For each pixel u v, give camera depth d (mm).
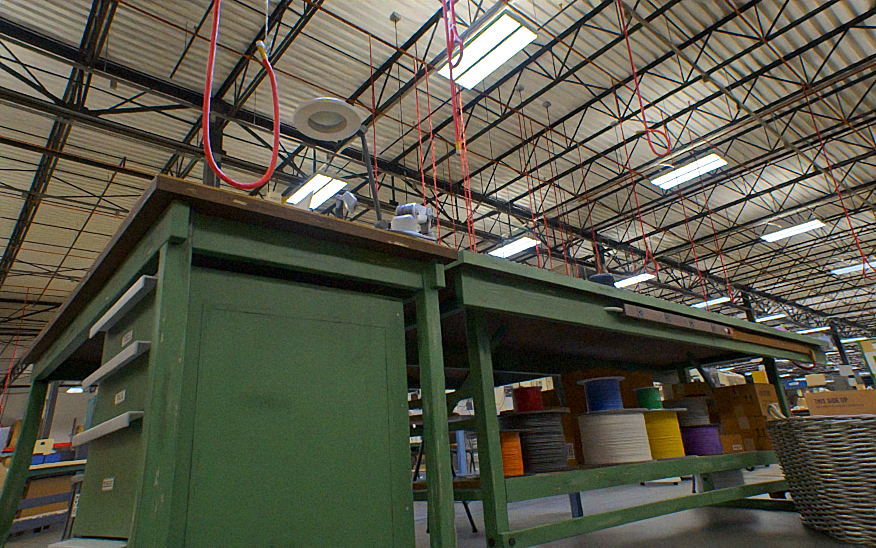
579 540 2402
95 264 1321
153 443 898
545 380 6750
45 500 6371
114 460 1101
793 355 3028
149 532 862
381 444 1235
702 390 3238
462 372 3343
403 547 1198
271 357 1125
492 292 1539
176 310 980
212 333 1061
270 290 1166
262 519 1024
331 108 1360
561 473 1720
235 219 1111
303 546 1059
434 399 1305
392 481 1225
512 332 2347
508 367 2703
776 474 5834
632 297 1977
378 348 1305
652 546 2147
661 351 3117
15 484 2004
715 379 6694
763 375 12326
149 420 906
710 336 2407
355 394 1228
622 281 16288
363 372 1258
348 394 1216
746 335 2643
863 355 9991
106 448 1167
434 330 1369
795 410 11663
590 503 3989
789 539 2230
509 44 6528
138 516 861
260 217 1110
